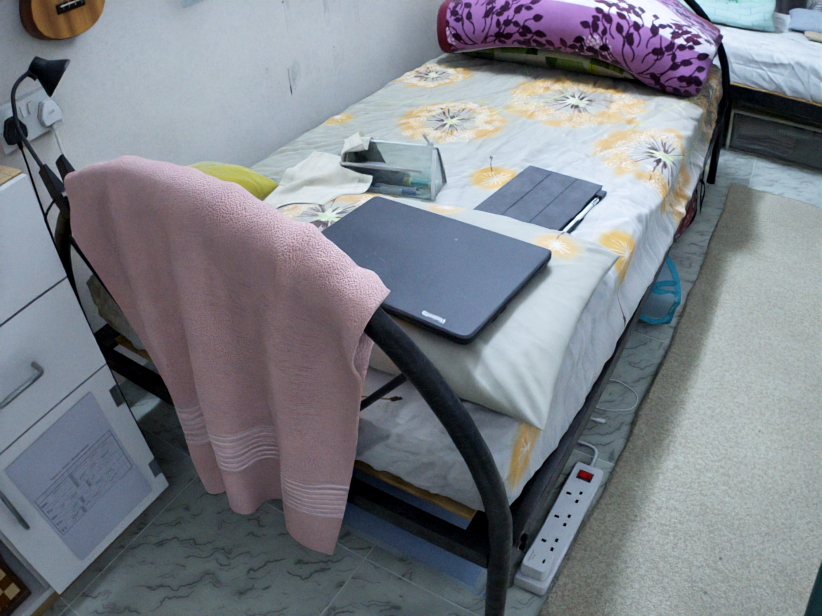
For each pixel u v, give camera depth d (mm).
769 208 2086
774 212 2064
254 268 712
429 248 967
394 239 995
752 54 2093
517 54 1902
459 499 881
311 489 915
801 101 2075
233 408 903
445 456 831
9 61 1027
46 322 934
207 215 702
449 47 1928
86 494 1090
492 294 866
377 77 2077
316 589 1151
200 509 1311
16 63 1042
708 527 1163
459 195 1299
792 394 1406
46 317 932
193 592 1152
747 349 1547
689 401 1432
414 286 894
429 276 910
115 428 1121
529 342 830
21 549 977
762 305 1677
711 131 1772
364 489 945
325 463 891
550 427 955
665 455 1317
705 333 1607
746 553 1103
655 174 1325
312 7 1705
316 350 759
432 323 828
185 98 1441
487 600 920
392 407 874
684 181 1480
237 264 729
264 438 973
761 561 1083
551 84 1799
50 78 919
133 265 852
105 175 799
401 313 853
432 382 689
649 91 1732
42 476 991
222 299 788
